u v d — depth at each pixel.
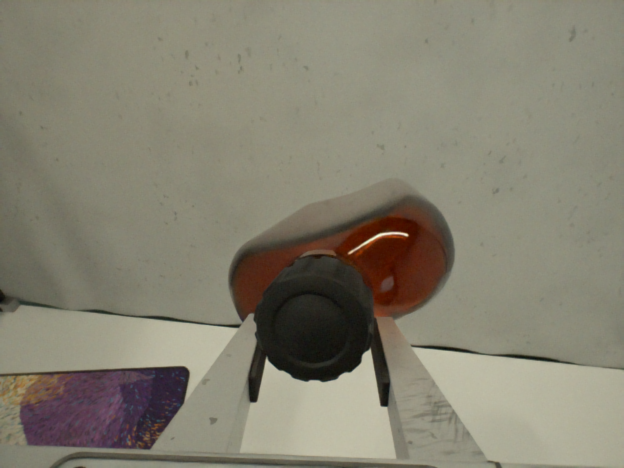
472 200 0.458
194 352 0.616
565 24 0.344
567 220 0.457
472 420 0.535
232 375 0.110
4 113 0.468
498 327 0.575
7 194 0.538
